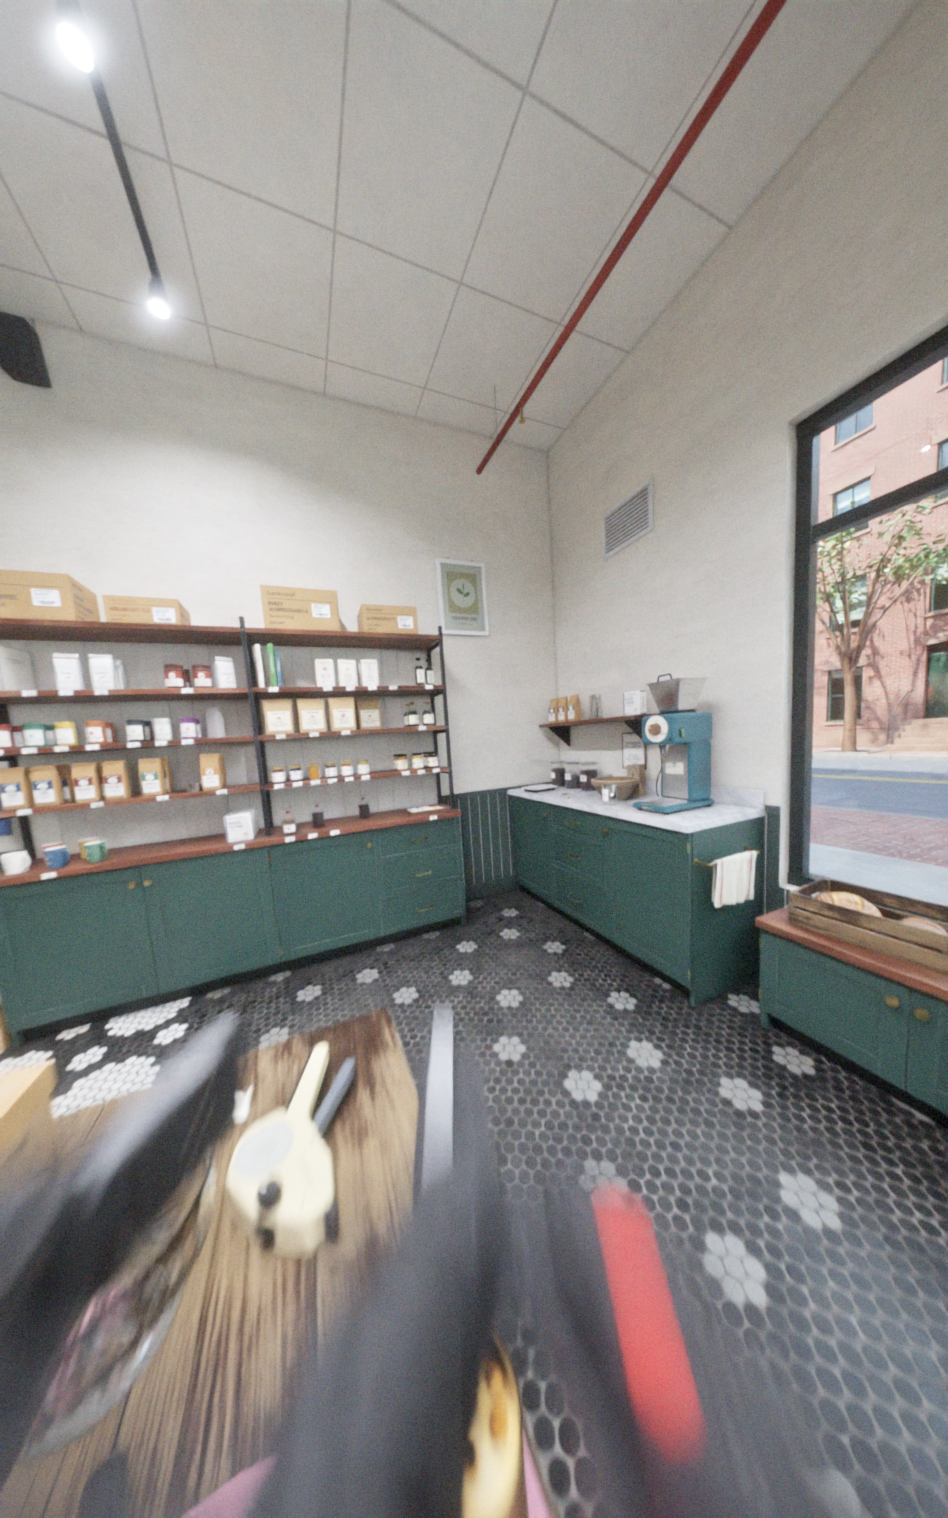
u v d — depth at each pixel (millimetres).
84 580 2099
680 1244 987
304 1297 375
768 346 1705
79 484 2065
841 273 1471
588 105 1407
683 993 1897
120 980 1977
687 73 1353
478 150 1496
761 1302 880
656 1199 1084
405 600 2776
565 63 1315
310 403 2457
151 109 1349
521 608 3142
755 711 1904
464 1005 1926
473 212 1672
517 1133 1290
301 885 2283
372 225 1691
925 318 1298
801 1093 1358
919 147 1273
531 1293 50
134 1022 1972
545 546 3188
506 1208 57
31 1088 495
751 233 1720
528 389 2159
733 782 2037
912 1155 1147
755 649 1876
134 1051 1775
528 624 3177
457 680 2972
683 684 1905
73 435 2042
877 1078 1354
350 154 1484
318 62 1280
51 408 2003
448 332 2158
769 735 1858
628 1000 1880
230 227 1665
